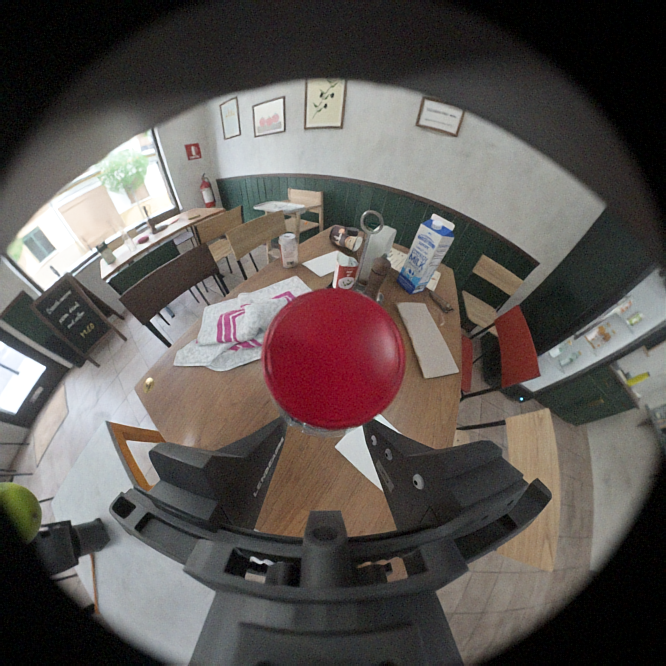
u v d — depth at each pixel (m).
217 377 0.320
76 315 0.626
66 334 0.567
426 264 0.420
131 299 0.424
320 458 0.251
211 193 1.561
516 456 0.274
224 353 0.334
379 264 0.352
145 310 0.491
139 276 0.605
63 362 0.689
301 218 1.583
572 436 0.659
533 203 0.454
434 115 0.437
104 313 0.895
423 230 0.380
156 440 0.317
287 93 0.588
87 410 0.644
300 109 0.693
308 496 0.211
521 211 0.544
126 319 1.260
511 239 0.710
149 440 0.293
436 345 0.395
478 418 0.945
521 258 0.729
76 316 0.628
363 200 1.160
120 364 0.961
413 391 0.332
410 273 0.489
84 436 0.523
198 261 0.615
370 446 0.089
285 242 0.472
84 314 0.691
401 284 0.544
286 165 1.166
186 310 1.381
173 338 1.186
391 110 0.525
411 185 0.890
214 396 0.296
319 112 0.684
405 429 0.284
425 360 0.366
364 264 0.482
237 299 0.454
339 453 0.258
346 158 0.939
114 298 1.169
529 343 0.406
